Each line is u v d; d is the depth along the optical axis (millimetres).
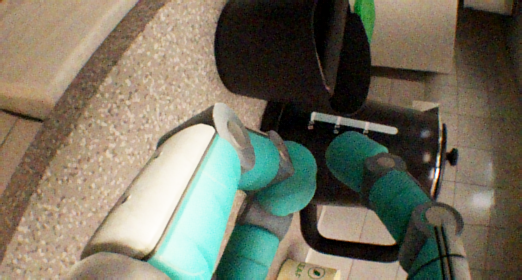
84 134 189
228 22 292
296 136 397
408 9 687
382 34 775
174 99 263
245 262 109
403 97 864
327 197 406
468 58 869
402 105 850
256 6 284
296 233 599
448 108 797
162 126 255
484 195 631
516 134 689
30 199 156
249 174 88
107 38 234
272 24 269
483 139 710
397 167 113
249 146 85
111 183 213
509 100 751
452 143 737
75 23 286
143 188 52
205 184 57
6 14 526
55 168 171
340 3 286
